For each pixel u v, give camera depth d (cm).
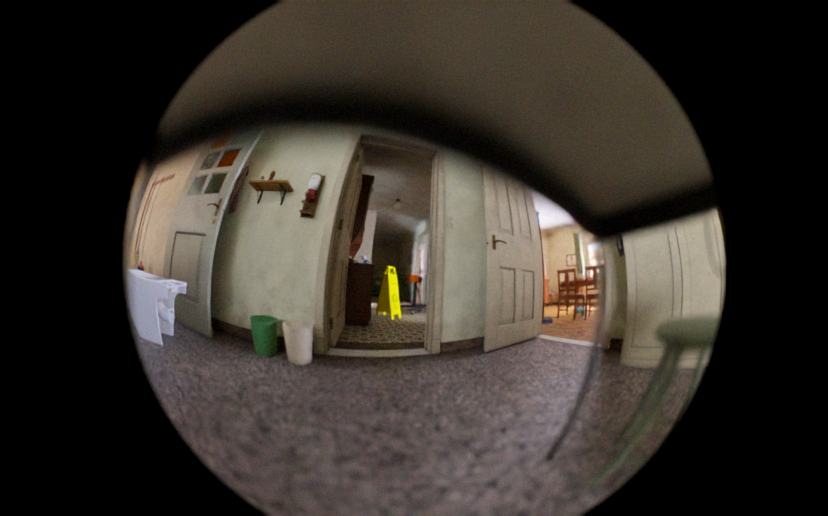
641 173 8.8
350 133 9.2
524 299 157.7
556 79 5.5
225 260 78.1
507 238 157.3
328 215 116.9
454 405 60.8
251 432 14.8
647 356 28.9
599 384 43.7
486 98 10.1
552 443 23.6
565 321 218.8
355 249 327.9
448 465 25.5
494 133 14.3
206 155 46.1
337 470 17.8
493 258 146.0
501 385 75.0
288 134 7.7
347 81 8.1
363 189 239.0
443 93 10.2
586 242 400.5
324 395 55.7
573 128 9.8
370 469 21.7
